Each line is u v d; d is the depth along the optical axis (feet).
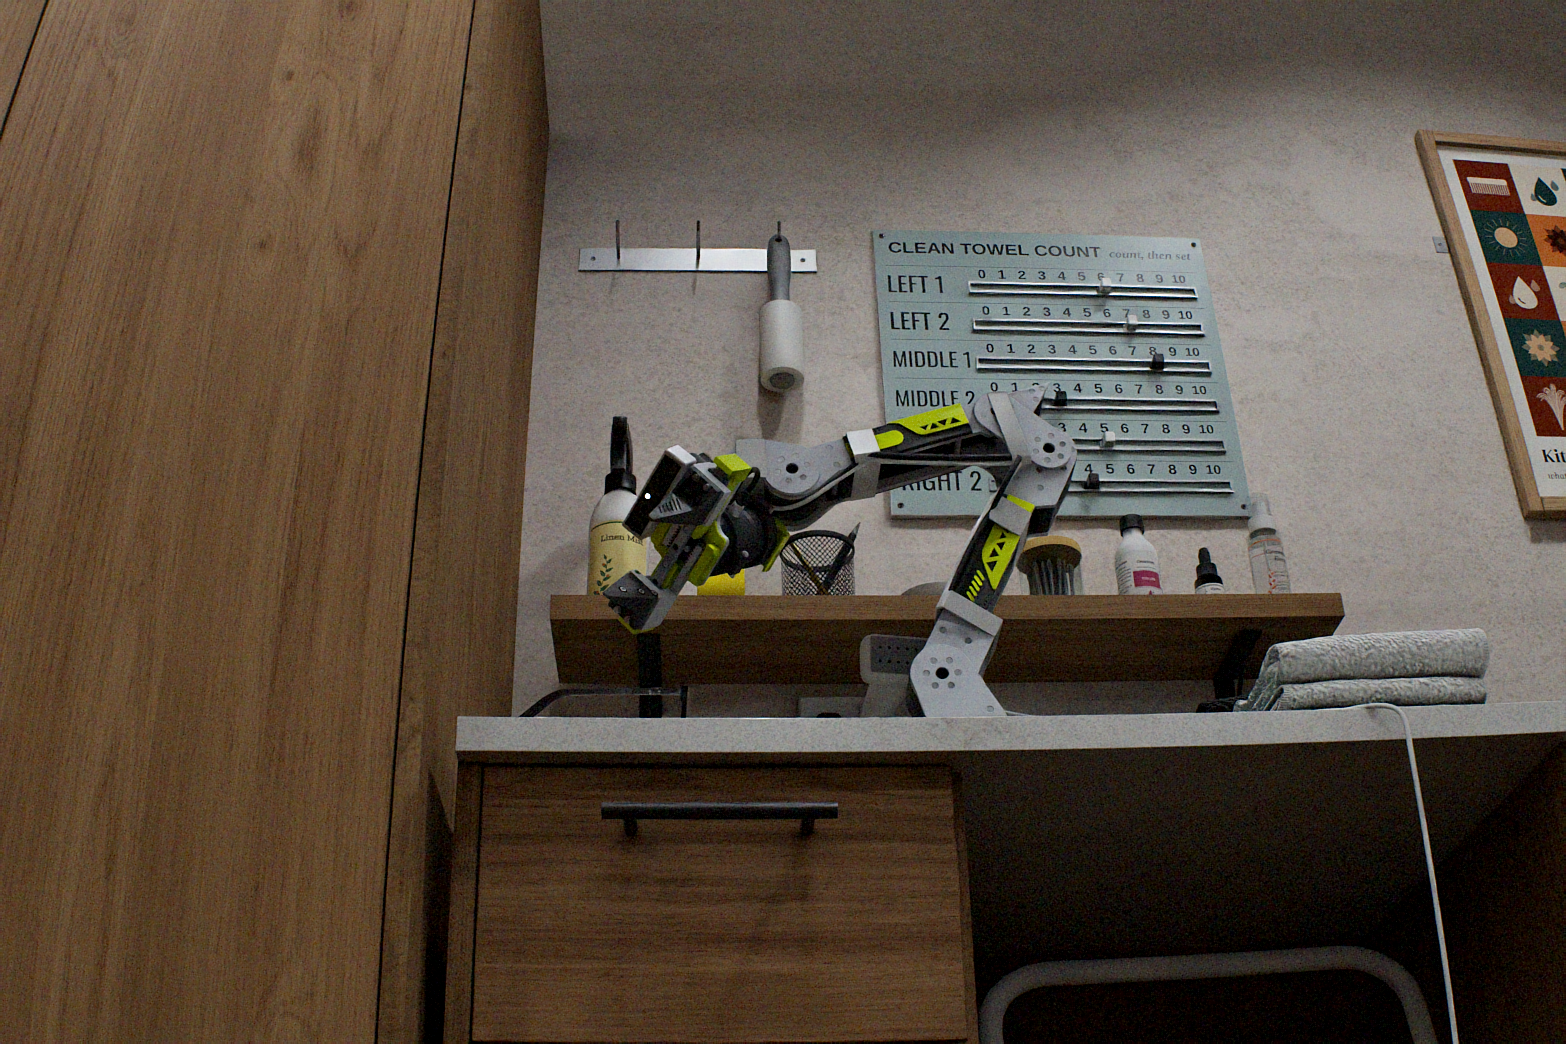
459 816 4.226
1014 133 7.819
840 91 7.905
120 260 4.864
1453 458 7.010
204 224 4.940
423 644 4.280
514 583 6.384
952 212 7.556
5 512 4.417
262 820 4.021
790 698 6.342
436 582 4.409
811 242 7.435
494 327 5.681
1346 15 8.391
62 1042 3.704
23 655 4.206
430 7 5.430
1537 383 7.188
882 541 6.695
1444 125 8.026
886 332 7.163
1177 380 7.104
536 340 7.114
